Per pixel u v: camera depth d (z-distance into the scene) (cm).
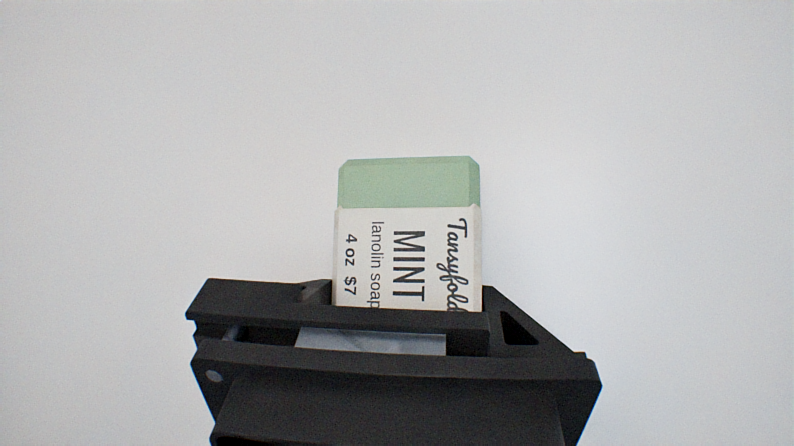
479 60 20.9
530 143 19.9
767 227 17.5
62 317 23.4
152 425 21.4
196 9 24.4
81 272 23.5
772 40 18.4
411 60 21.5
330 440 9.4
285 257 21.3
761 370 16.7
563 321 18.7
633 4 19.9
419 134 20.9
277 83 22.6
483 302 17.2
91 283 23.2
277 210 21.6
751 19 18.7
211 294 13.1
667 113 19.0
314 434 9.5
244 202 22.0
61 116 25.4
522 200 19.7
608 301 18.5
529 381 10.5
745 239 17.6
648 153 18.9
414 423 9.8
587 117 19.6
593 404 10.8
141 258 22.8
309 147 21.8
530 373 10.6
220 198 22.3
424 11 21.7
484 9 21.2
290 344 12.8
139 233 23.0
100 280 23.1
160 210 22.9
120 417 21.9
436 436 9.5
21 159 25.8
